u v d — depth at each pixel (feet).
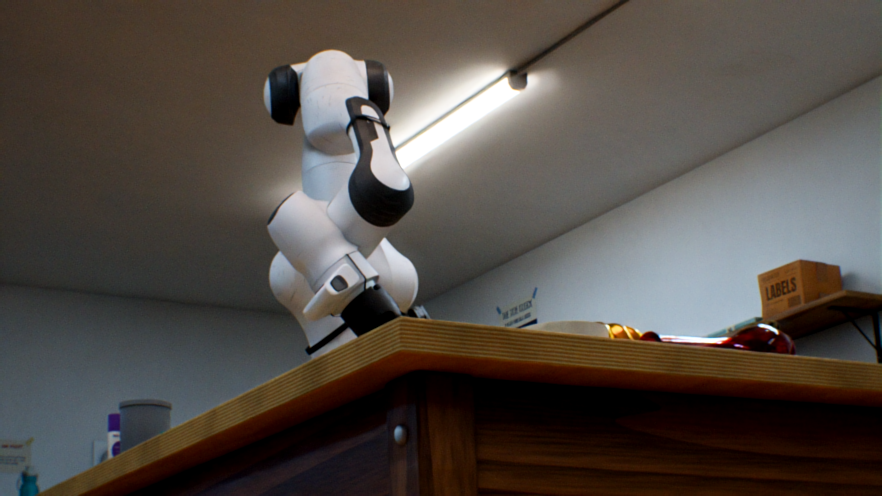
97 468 7.308
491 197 19.461
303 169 8.617
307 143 8.652
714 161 18.447
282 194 18.991
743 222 17.855
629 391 5.513
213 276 22.289
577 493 5.273
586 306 20.423
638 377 5.331
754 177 17.773
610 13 14.338
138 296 23.144
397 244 21.192
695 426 5.627
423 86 15.957
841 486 5.930
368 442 5.347
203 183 18.473
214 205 19.269
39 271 21.671
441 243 21.239
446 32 14.719
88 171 17.882
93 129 16.637
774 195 17.434
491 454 5.138
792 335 16.635
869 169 16.142
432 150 17.764
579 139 17.630
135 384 22.845
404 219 20.154
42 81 15.324
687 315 18.560
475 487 5.023
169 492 6.989
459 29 14.667
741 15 14.596
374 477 5.280
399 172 7.377
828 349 16.377
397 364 4.957
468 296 23.096
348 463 5.461
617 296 19.848
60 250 20.767
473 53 15.215
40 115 16.174
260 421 5.792
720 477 5.621
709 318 18.192
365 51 15.053
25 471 20.224
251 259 21.562
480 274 22.806
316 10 14.127
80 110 16.105
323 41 14.784
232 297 23.419
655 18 14.600
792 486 5.795
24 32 14.212
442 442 5.007
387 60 15.284
